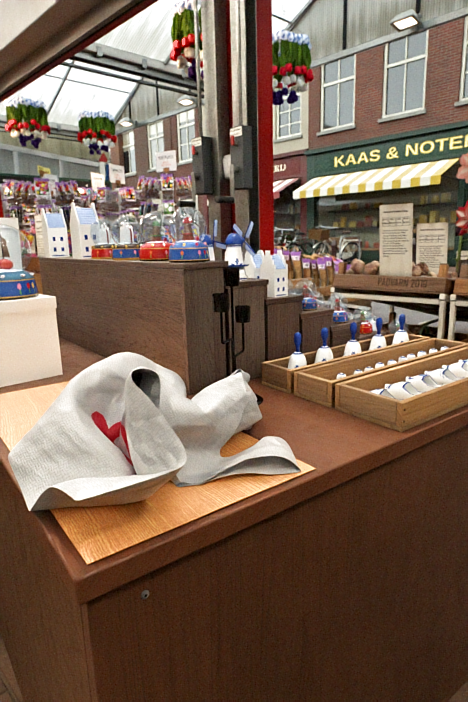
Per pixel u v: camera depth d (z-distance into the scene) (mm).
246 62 1823
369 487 596
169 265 782
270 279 892
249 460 530
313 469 526
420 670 764
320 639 586
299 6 5085
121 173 6993
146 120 7420
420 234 3292
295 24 5229
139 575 399
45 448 483
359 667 652
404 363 814
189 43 3456
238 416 543
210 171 1964
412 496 661
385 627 676
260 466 521
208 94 1917
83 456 483
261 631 518
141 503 465
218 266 787
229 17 1862
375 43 4619
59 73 6746
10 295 868
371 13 4615
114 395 581
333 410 709
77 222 1131
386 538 639
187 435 502
